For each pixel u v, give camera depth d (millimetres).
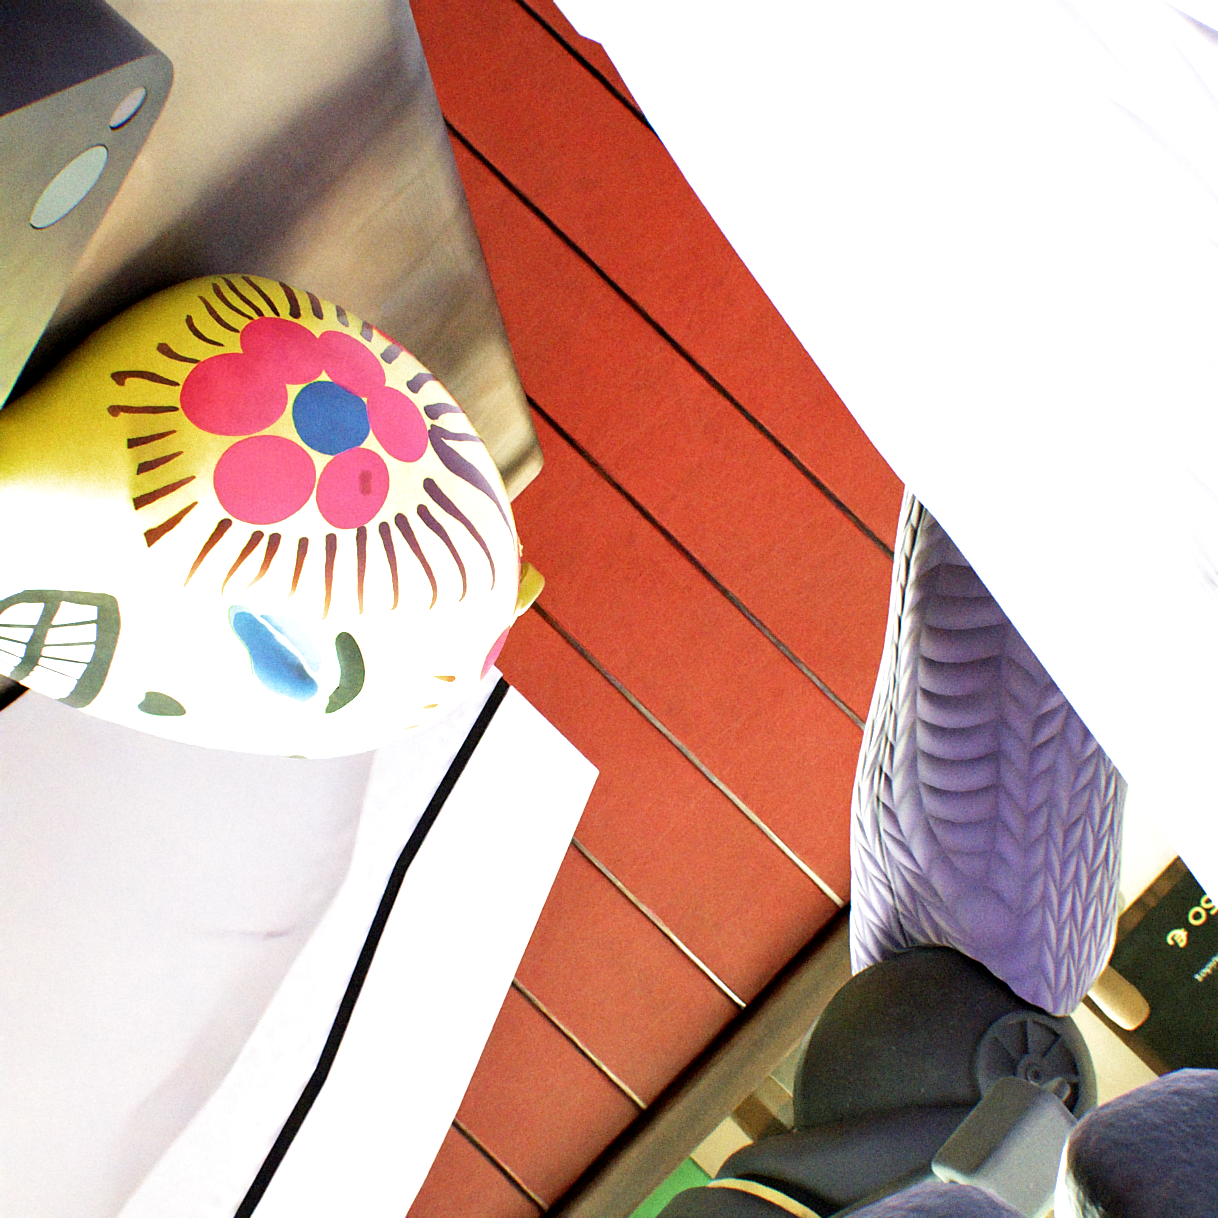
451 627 280
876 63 139
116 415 267
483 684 430
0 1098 356
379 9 272
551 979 1929
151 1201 355
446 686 285
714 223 1939
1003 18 122
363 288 373
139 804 391
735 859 1929
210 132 259
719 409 1935
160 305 276
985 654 603
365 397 277
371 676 276
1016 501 224
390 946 395
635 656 1933
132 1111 365
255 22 243
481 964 401
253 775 403
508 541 289
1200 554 145
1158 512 148
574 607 1934
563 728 1934
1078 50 118
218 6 232
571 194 1943
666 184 1941
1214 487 134
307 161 296
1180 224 120
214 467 266
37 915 373
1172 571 165
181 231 278
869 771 613
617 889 1930
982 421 190
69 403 267
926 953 586
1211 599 158
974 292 152
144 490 264
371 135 310
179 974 379
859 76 144
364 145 311
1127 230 124
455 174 368
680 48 217
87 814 386
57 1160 355
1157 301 126
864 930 610
